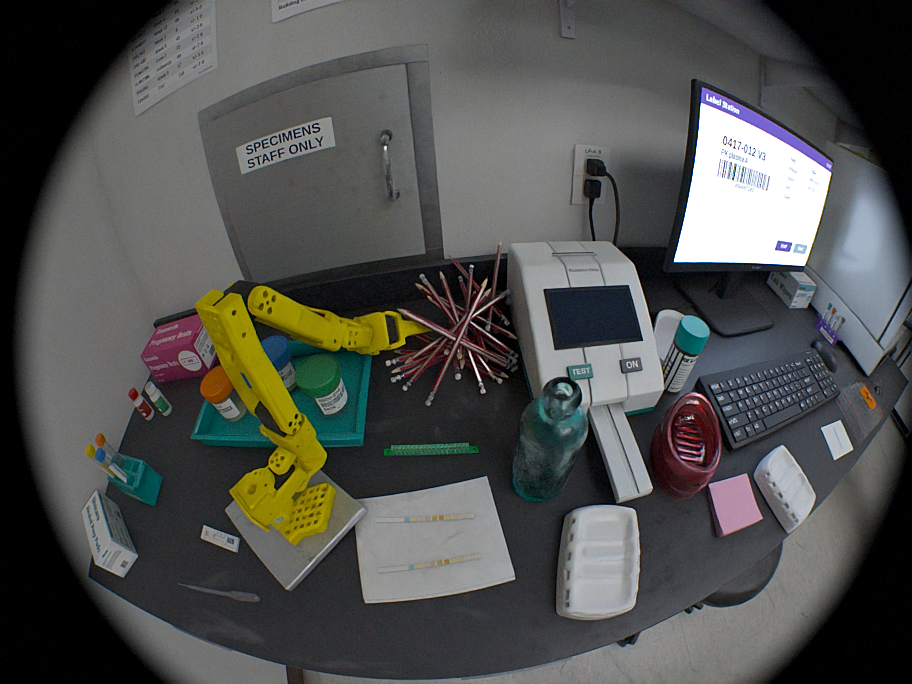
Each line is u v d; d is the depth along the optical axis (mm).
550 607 261
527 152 501
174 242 472
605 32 340
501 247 578
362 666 210
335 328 328
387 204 510
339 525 322
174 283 530
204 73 278
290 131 392
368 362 487
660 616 226
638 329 407
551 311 413
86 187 265
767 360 448
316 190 470
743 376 426
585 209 584
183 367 495
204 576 253
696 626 691
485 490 367
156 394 416
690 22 289
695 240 439
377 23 314
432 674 209
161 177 375
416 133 455
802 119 378
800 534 786
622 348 402
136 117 266
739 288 633
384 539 324
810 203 381
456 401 468
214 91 312
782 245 456
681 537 291
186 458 384
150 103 263
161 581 223
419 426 440
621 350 401
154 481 327
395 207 516
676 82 395
